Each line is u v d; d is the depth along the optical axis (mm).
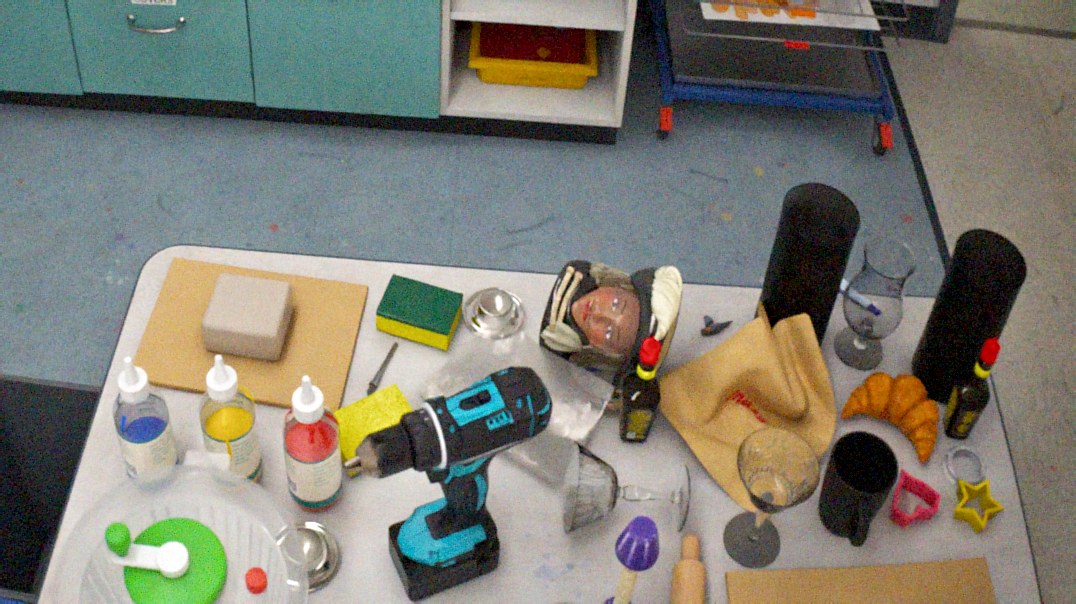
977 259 1365
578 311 1396
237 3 2646
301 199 2740
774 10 2731
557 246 2619
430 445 1099
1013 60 3106
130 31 2727
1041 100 2974
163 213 2712
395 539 1240
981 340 1314
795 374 1397
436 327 1477
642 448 1376
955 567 1216
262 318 1459
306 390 1228
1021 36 3192
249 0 2638
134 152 2867
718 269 2557
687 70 2849
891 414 1360
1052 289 2470
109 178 2800
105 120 2957
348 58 2702
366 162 2829
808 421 1391
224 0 2646
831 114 2936
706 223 2661
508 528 1303
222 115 2950
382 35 2653
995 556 1230
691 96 2807
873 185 2741
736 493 1320
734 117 2931
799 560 1253
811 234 1451
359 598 1242
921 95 2991
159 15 2691
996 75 3055
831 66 2859
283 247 2629
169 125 2939
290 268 1599
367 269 1596
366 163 2826
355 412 1385
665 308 1352
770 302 1433
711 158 2821
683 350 1483
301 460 1275
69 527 1305
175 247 1630
